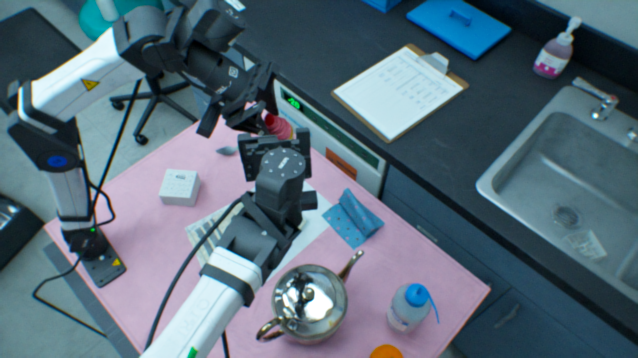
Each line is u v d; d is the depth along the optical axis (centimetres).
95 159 215.3
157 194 107.2
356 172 128.1
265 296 93.6
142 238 100.8
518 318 115.0
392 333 89.5
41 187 206.4
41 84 61.5
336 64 122.1
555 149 121.1
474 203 98.1
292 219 59.8
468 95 116.0
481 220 95.9
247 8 135.4
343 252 99.2
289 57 123.6
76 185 76.7
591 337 97.7
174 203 104.7
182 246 99.7
